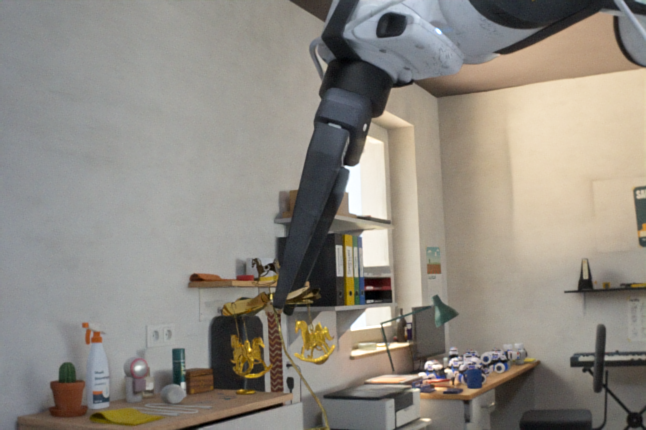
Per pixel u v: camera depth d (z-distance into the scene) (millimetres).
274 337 3144
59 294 2167
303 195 545
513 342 5096
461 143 5415
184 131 2782
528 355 5035
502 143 5262
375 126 4939
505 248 5186
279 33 3488
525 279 5096
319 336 561
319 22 3878
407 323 4775
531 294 5066
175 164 2719
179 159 2742
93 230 2319
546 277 5025
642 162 4769
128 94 2515
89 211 2310
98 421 1871
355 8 599
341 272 3185
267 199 3273
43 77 2173
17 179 2059
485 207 5285
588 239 4906
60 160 2215
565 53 4506
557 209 5029
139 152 2546
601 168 4902
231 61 3104
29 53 2127
